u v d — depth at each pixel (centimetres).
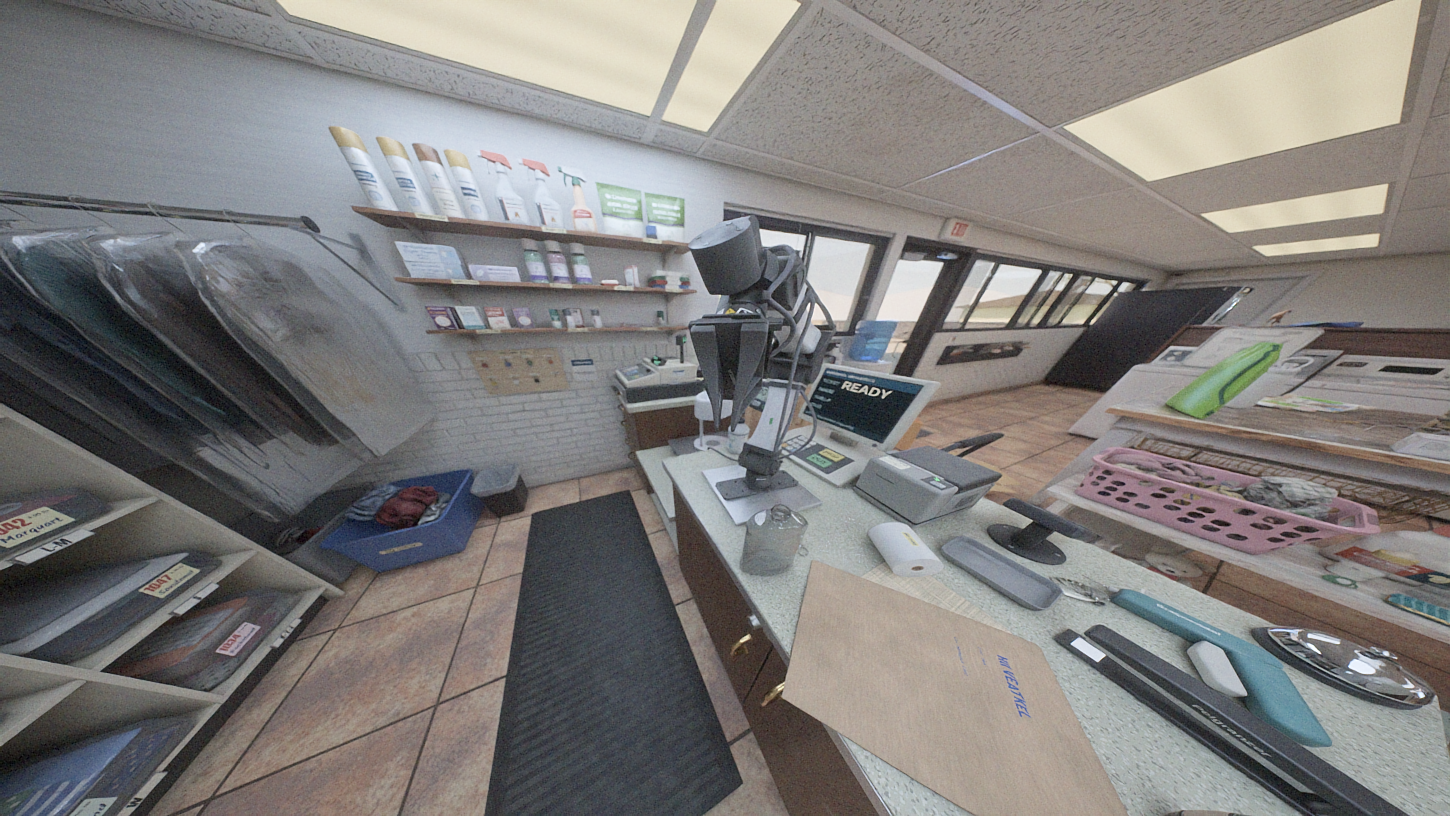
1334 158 123.3
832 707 28.3
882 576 42.8
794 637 34.8
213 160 79.6
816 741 36.7
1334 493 81.8
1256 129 104.7
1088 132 106.5
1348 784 21.5
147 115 72.8
